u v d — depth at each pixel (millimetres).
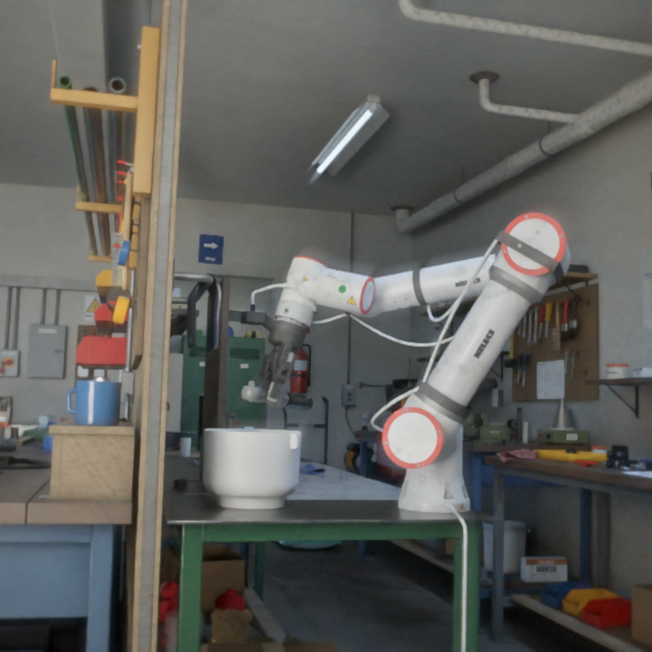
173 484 2029
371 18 3374
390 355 6741
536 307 4626
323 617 4025
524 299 1498
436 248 6335
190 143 5069
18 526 1367
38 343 5943
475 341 1504
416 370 6629
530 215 1480
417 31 3479
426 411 1507
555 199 4581
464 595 1474
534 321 4713
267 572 5092
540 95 4142
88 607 1384
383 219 6838
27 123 4760
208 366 2081
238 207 6534
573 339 4289
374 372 6692
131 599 1607
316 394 6551
